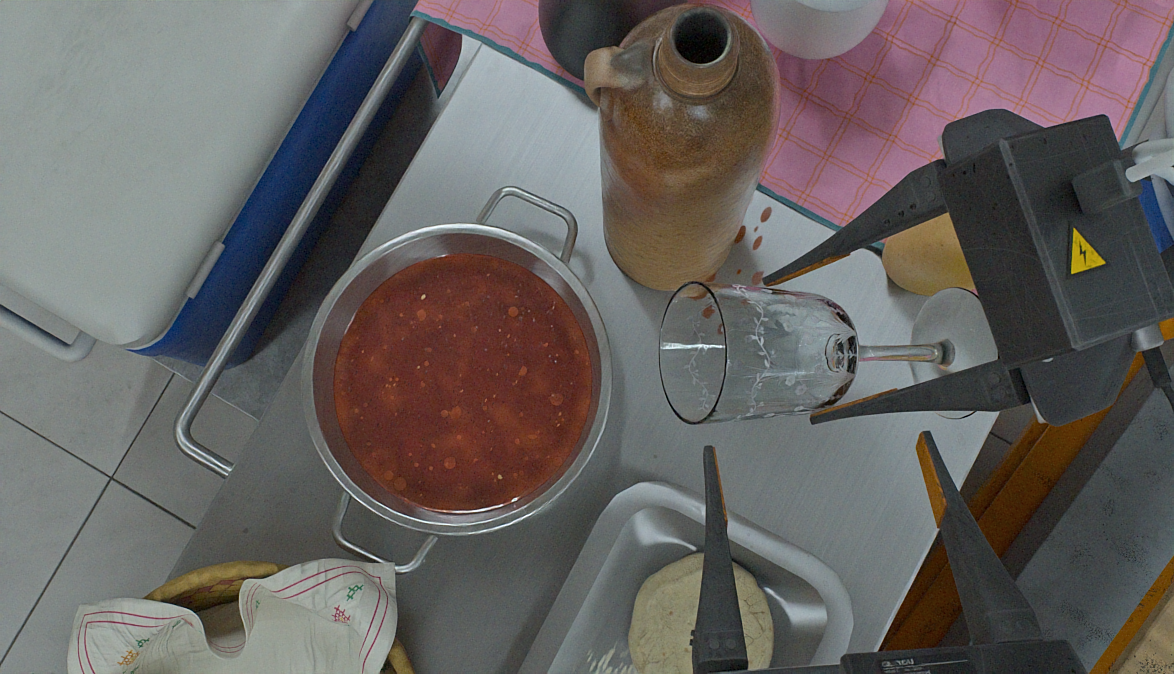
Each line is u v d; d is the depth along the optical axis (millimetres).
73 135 931
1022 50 773
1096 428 1429
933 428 740
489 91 788
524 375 747
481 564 741
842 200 764
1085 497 1321
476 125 785
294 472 756
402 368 752
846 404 522
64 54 942
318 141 1048
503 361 749
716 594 451
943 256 668
